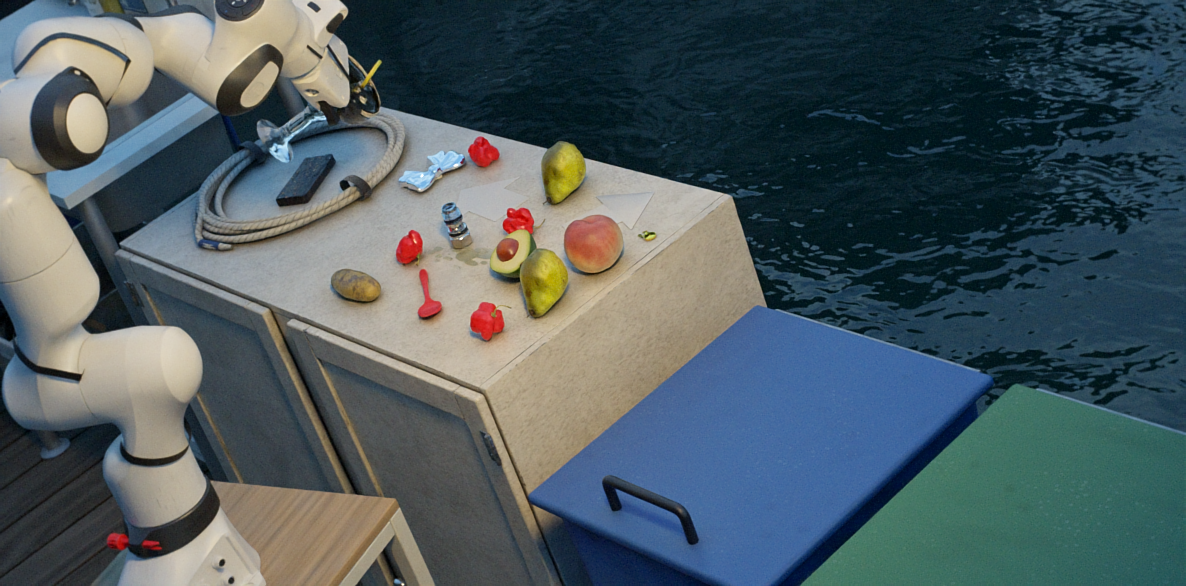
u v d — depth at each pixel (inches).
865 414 102.53
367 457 122.35
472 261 117.67
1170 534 88.88
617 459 105.76
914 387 103.15
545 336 108.65
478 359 108.80
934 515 94.62
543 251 110.34
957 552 92.07
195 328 131.33
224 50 106.27
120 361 97.30
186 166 144.33
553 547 111.72
